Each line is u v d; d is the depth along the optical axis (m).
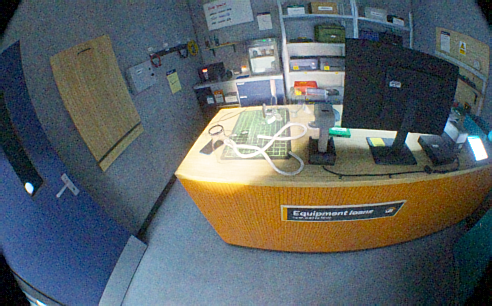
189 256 1.164
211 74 2.339
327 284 0.808
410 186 0.436
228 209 0.769
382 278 0.669
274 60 1.904
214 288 0.925
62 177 0.573
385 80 0.371
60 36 0.440
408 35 1.344
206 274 1.025
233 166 0.650
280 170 0.576
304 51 2.116
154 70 1.565
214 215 0.856
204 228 1.386
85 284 0.465
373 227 0.655
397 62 0.327
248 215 0.764
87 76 0.770
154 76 1.478
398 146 0.470
